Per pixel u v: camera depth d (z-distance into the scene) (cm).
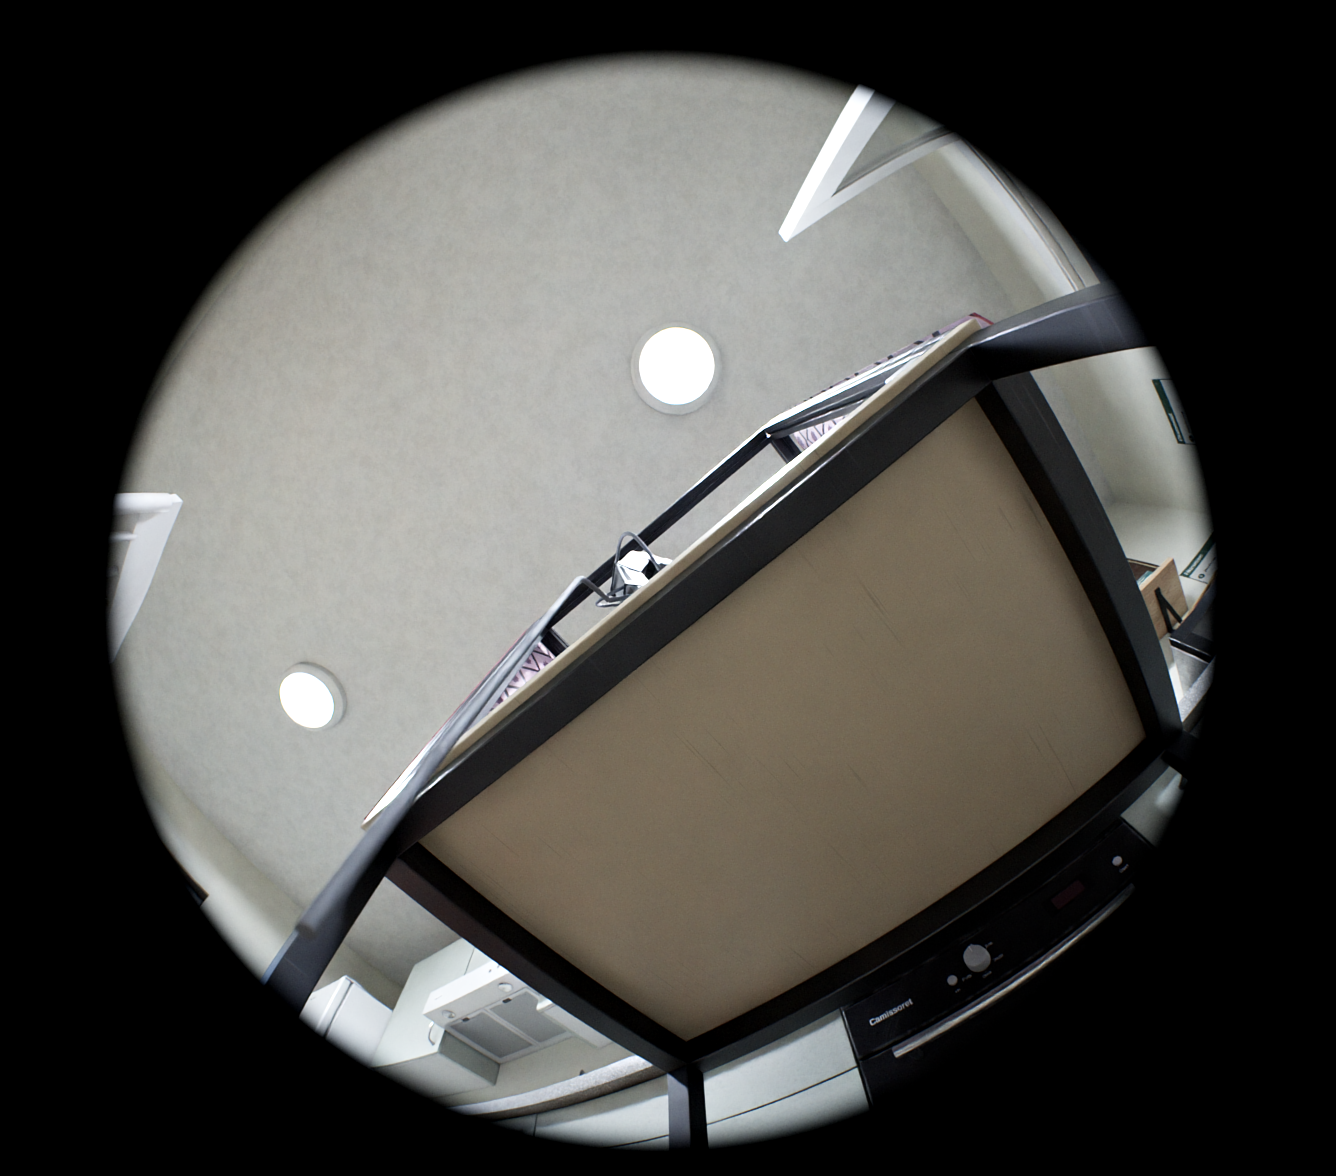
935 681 48.8
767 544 41.4
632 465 209.0
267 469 206.8
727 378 200.5
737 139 175.7
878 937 57.7
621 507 213.4
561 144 175.6
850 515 44.6
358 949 280.7
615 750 50.3
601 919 56.2
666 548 218.0
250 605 222.8
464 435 205.1
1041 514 44.6
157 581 219.1
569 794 51.6
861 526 44.8
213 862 241.4
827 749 50.6
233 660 230.1
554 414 203.5
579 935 56.9
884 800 52.3
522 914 56.0
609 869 54.2
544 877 54.5
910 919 56.7
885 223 184.2
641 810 52.2
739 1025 59.7
